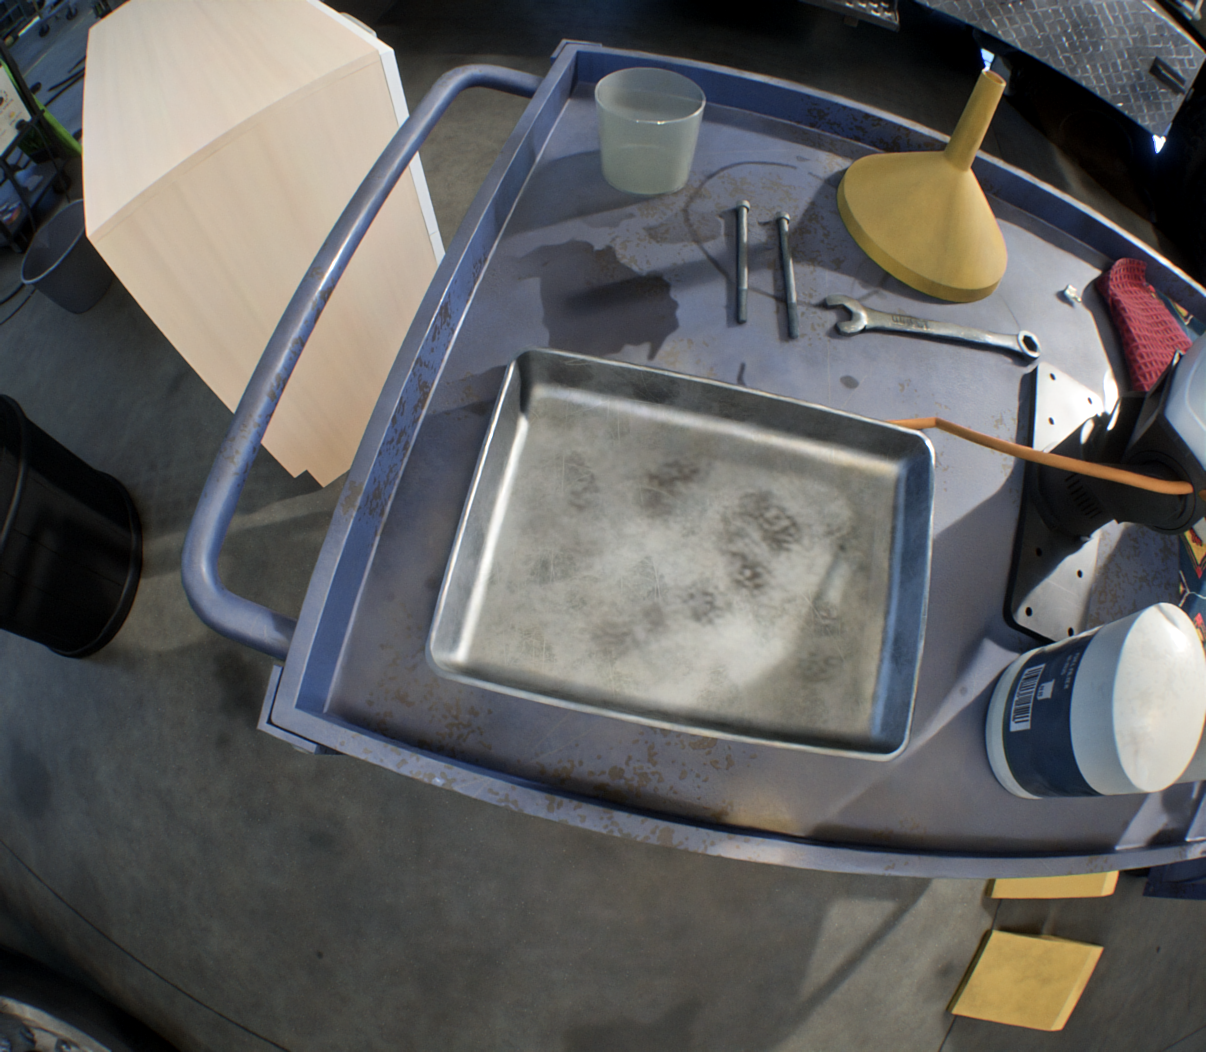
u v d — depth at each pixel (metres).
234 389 0.897
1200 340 0.206
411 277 0.968
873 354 0.407
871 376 0.402
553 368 0.378
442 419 0.394
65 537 0.960
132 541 1.200
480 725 0.338
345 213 0.402
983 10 1.052
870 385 0.399
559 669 0.343
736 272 0.427
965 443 0.387
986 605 0.353
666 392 0.375
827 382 0.400
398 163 0.423
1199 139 1.103
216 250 0.677
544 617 0.351
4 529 0.773
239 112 0.557
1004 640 0.346
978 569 0.360
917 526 0.344
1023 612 0.340
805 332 0.412
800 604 0.352
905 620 0.333
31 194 1.545
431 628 0.320
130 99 0.614
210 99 0.577
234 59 0.610
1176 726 0.191
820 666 0.341
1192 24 0.780
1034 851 0.301
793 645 0.345
